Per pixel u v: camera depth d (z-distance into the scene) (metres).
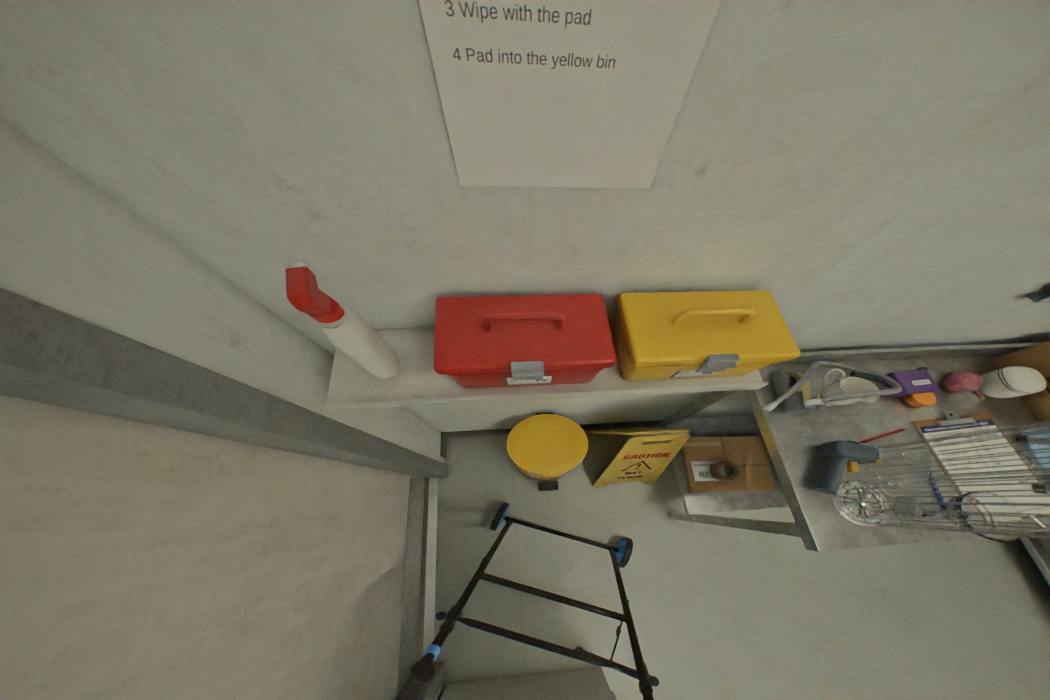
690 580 1.487
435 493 1.573
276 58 0.259
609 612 0.962
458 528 1.518
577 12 0.245
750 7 0.250
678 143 0.345
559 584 1.450
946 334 0.885
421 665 0.608
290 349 0.611
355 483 0.967
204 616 0.505
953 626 1.474
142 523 0.436
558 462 1.230
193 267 0.440
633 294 0.560
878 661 1.403
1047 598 1.544
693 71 0.285
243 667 0.562
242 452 0.597
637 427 1.773
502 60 0.268
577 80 0.285
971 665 1.417
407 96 0.289
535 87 0.288
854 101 0.318
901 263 0.570
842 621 1.456
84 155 0.316
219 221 0.395
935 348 0.912
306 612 0.722
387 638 1.078
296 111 0.294
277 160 0.333
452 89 0.285
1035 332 0.916
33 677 0.332
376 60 0.264
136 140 0.307
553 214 0.420
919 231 0.497
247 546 0.590
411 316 0.620
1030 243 0.543
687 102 0.309
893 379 0.897
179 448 0.490
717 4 0.246
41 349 0.287
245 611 0.575
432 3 0.235
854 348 0.935
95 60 0.253
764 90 0.304
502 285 0.550
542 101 0.298
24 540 0.334
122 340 0.346
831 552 1.571
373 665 0.978
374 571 1.032
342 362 0.615
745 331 0.541
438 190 0.377
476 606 1.399
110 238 0.352
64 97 0.273
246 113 0.292
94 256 0.337
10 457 0.330
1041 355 0.885
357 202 0.384
